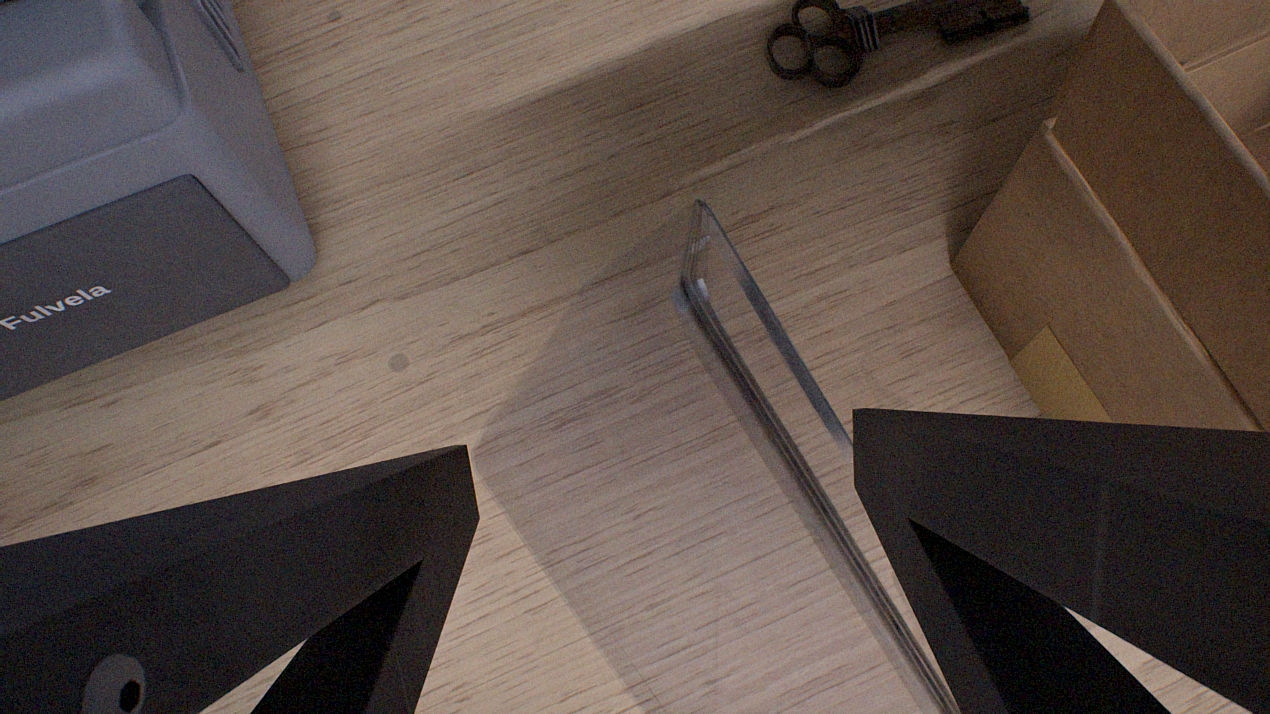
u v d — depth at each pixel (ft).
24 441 1.378
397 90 1.554
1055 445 0.226
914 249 1.422
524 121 1.524
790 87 1.525
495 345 1.398
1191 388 1.004
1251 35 1.080
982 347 1.367
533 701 1.231
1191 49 1.035
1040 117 1.488
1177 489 0.168
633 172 1.485
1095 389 1.178
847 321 1.388
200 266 1.263
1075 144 1.005
